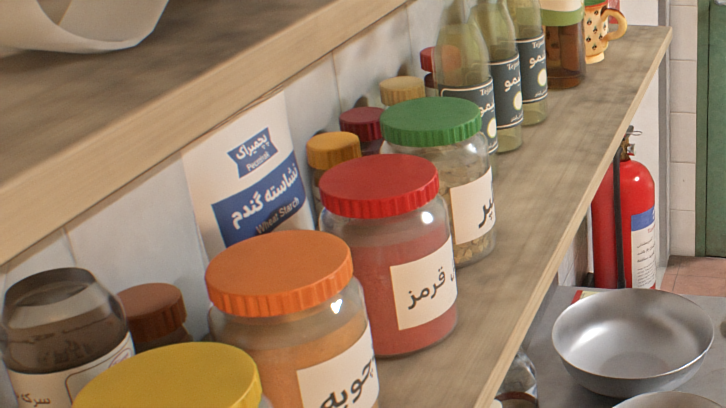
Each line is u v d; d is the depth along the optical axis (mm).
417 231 799
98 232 696
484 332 833
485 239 949
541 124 1268
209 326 640
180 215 787
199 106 380
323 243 677
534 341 1814
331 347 654
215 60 396
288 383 642
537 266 935
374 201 741
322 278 634
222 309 627
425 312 792
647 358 1765
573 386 1693
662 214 3710
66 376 570
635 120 3563
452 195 894
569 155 1178
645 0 3371
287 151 807
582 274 2304
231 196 739
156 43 416
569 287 1990
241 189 746
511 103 1155
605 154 1185
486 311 863
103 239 701
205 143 721
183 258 794
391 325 782
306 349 647
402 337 792
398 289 771
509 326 842
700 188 3760
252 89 415
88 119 336
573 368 1606
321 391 652
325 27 475
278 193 785
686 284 3694
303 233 689
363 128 981
